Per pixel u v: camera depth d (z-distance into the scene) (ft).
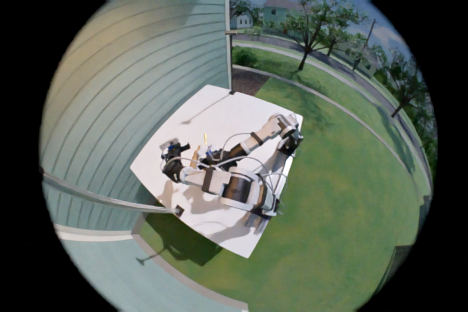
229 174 0.848
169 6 0.968
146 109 2.377
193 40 2.348
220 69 4.324
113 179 1.949
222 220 1.855
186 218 1.834
